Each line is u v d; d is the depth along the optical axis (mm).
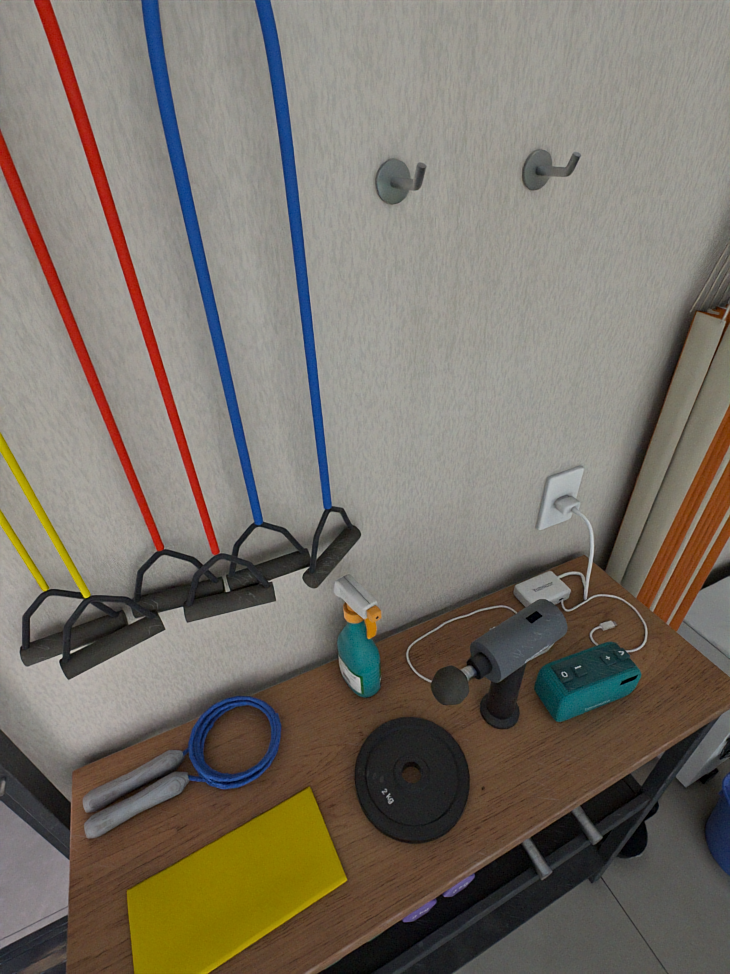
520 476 821
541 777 680
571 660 740
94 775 702
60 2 331
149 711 736
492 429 732
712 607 1302
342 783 682
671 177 628
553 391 746
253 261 468
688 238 698
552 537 968
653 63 536
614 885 1309
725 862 1305
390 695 785
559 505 877
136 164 393
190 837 636
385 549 772
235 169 423
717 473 868
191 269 449
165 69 344
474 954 1091
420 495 741
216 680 764
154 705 734
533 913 1144
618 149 574
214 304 440
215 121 400
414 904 574
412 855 612
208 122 399
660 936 1225
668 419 834
